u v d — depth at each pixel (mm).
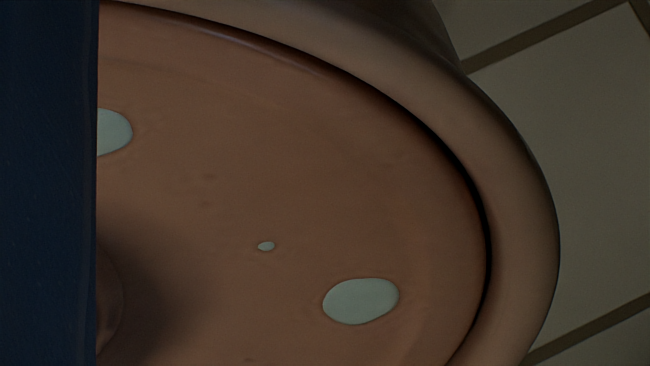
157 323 164
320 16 127
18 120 74
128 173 144
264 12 125
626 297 466
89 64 93
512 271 159
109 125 138
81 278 76
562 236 457
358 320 166
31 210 73
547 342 463
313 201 150
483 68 442
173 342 167
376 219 153
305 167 146
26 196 72
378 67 132
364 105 138
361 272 160
